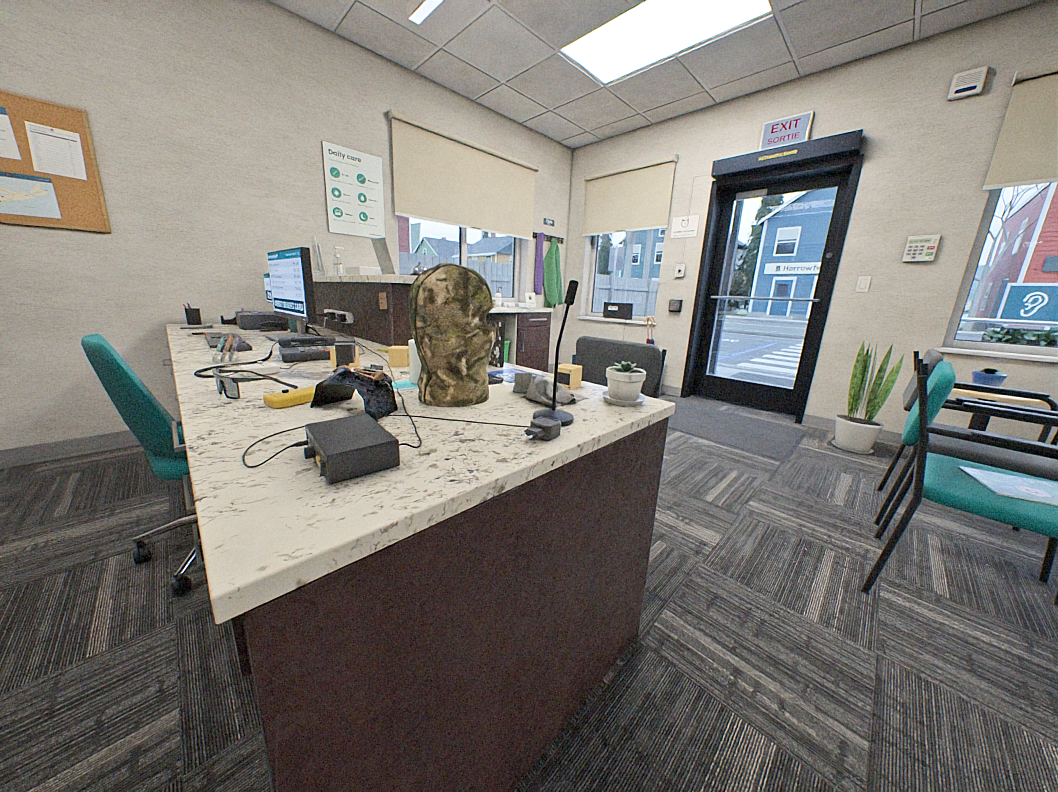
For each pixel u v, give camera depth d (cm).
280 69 238.7
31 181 180.3
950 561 149.2
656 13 227.2
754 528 165.9
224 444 61.1
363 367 121.2
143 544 140.8
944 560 149.6
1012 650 110.9
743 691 96.2
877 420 278.9
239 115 229.3
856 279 276.7
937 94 237.4
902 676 101.7
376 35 255.1
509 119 369.4
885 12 217.8
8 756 77.4
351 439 53.9
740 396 364.4
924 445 116.7
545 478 61.9
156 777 75.1
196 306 232.6
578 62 277.7
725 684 97.8
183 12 205.0
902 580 137.7
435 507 46.5
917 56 241.2
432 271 79.7
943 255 244.6
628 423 79.5
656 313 392.9
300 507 44.6
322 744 41.7
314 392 80.1
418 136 306.3
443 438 67.2
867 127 261.9
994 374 211.0
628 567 95.2
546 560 67.1
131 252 208.9
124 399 105.8
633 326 414.4
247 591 33.2
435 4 171.5
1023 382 228.4
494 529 55.3
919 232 250.9
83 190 192.0
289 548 37.6
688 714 90.3
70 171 187.8
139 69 198.0
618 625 98.3
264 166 242.6
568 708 86.3
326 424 59.4
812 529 166.9
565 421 75.9
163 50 202.6
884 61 251.9
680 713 90.5
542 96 325.1
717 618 118.0
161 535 146.2
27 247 184.1
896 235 258.8
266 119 238.7
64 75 181.9
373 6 228.9
